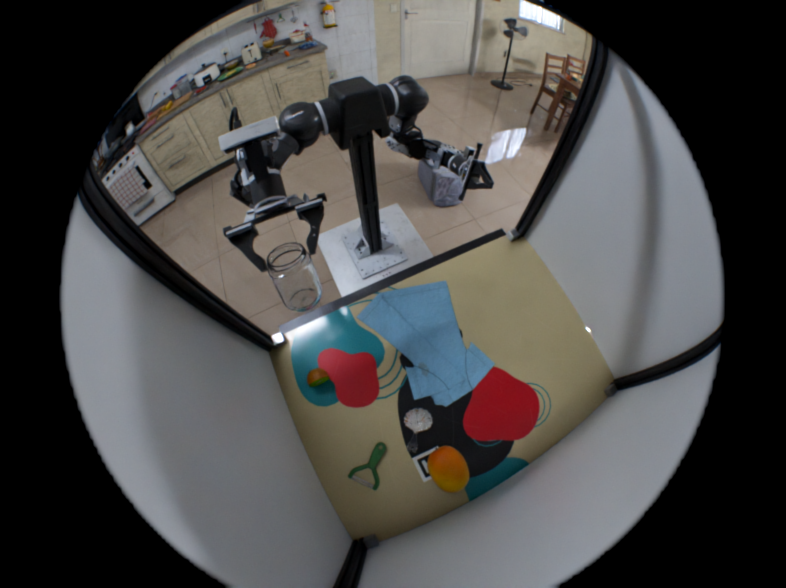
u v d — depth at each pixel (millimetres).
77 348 115
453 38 2433
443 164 765
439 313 744
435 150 770
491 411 640
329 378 682
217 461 279
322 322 742
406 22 2077
